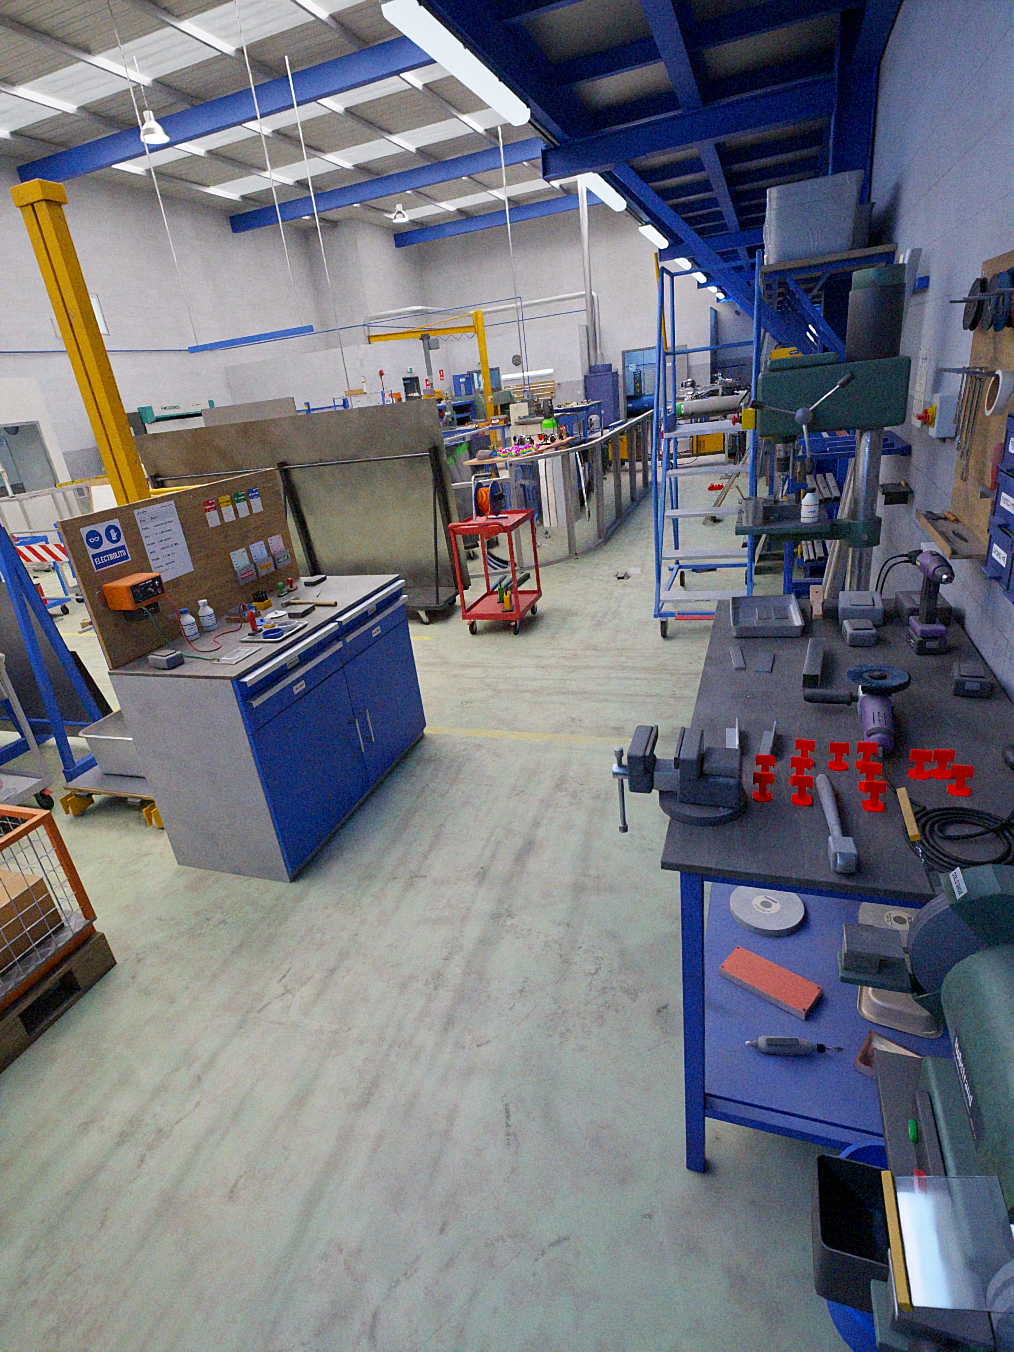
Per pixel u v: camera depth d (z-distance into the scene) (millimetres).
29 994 2177
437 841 2896
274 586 3466
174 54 10045
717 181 6711
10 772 3636
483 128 14584
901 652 1927
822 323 3676
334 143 14383
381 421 5353
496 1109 1800
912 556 2388
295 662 2710
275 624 2902
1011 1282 514
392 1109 1835
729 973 1806
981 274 1908
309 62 10844
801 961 1843
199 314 17308
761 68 4985
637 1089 1804
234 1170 1737
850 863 1140
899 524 3112
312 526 6063
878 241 4036
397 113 13268
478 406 17121
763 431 2640
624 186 7011
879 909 1943
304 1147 1769
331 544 6095
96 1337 1451
